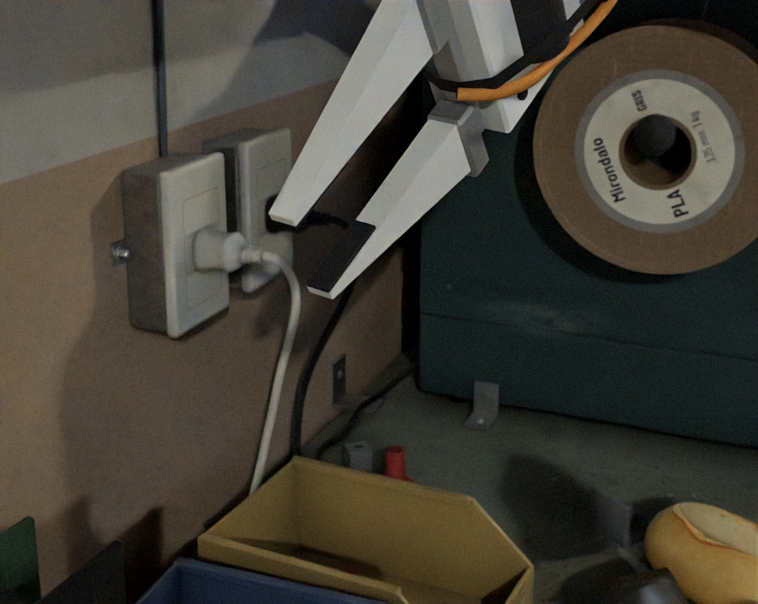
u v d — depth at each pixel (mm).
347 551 829
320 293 397
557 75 899
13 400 662
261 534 792
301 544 845
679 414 1011
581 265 1011
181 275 744
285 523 824
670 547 794
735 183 869
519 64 434
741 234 878
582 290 1016
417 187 423
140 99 748
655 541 808
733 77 851
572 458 1000
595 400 1038
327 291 393
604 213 915
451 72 432
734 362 981
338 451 1009
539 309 1036
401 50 393
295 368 1017
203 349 861
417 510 793
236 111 867
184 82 795
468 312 1064
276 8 909
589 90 894
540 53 438
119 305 751
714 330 980
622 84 883
